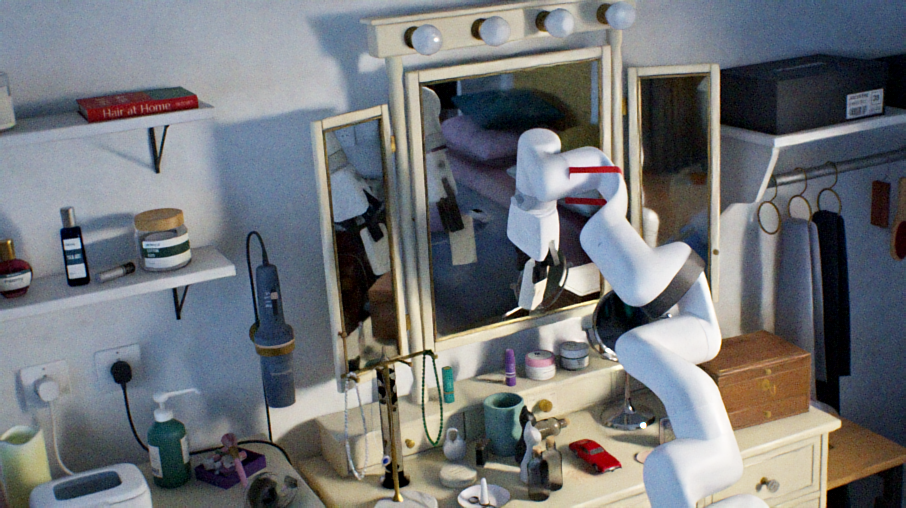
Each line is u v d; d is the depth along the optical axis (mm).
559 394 2465
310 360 2346
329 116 2242
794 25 2697
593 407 2510
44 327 2095
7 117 1875
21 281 1955
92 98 2008
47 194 2043
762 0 2639
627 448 2320
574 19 2232
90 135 1901
